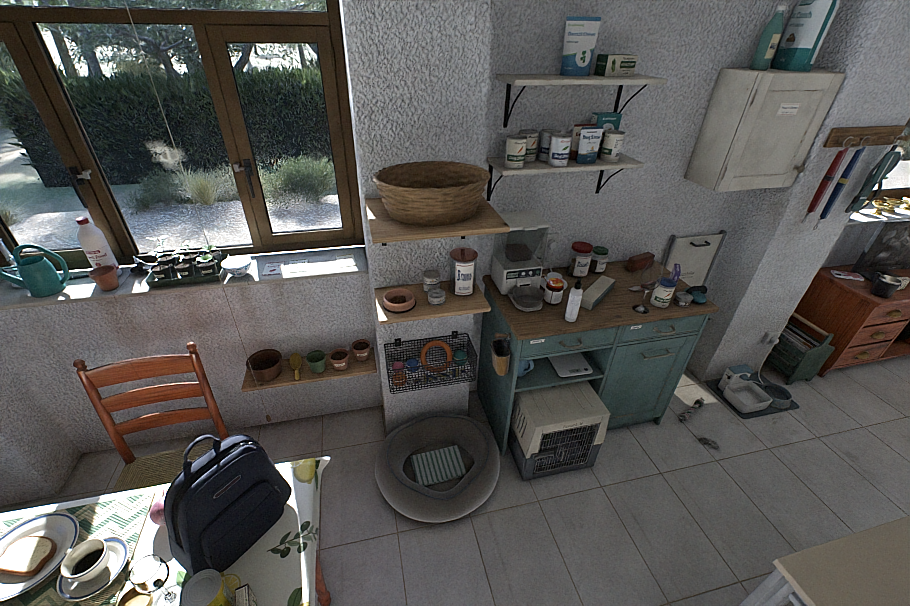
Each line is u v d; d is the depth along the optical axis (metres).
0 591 0.908
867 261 2.373
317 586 1.442
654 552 1.743
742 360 2.581
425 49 1.256
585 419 1.830
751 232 2.151
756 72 1.590
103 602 0.908
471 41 1.272
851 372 2.688
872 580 0.963
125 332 1.789
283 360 2.042
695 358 2.626
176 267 1.730
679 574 1.673
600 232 2.072
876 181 1.897
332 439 2.194
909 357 2.822
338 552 1.724
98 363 1.842
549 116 1.689
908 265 2.448
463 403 2.200
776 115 1.689
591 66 1.619
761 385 2.571
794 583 0.963
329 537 1.774
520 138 1.537
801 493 1.975
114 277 1.677
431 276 1.621
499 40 1.495
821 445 2.207
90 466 2.037
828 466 2.101
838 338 2.492
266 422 2.269
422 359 1.868
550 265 2.044
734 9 1.621
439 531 1.803
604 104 1.714
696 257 2.279
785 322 2.461
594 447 1.978
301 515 1.082
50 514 1.048
